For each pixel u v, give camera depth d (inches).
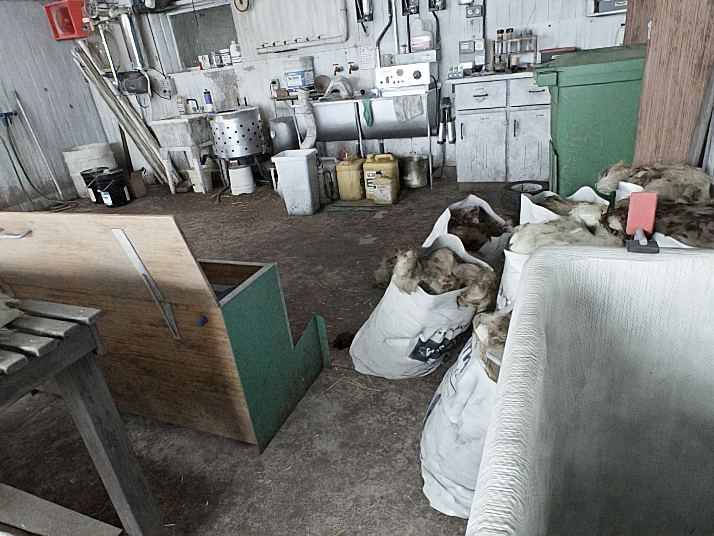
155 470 65.57
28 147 215.00
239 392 61.53
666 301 21.88
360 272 116.33
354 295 105.71
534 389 14.61
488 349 40.92
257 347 63.41
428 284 63.31
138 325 63.80
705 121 70.36
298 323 97.43
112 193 204.25
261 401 65.08
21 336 36.74
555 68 93.60
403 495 57.19
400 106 161.99
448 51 169.59
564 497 26.48
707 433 23.25
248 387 62.07
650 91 75.97
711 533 26.25
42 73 218.69
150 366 66.84
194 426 69.04
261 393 64.96
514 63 158.12
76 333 37.66
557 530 27.98
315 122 173.47
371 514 55.37
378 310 71.74
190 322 59.32
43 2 217.16
